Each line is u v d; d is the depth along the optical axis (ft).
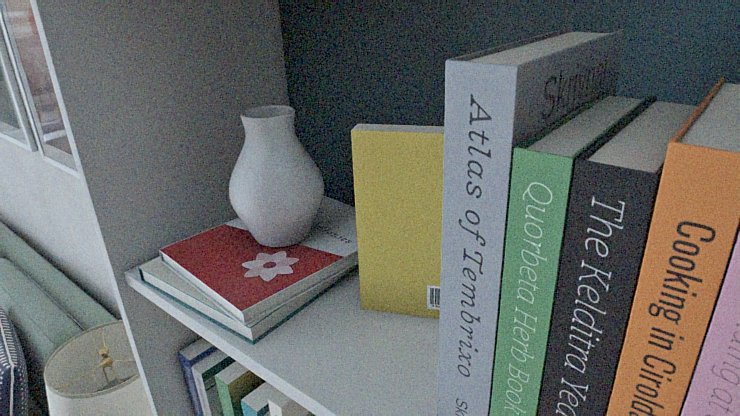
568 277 0.847
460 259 0.986
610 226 0.769
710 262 0.693
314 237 1.965
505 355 0.998
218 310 1.654
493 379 1.044
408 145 1.453
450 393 1.145
